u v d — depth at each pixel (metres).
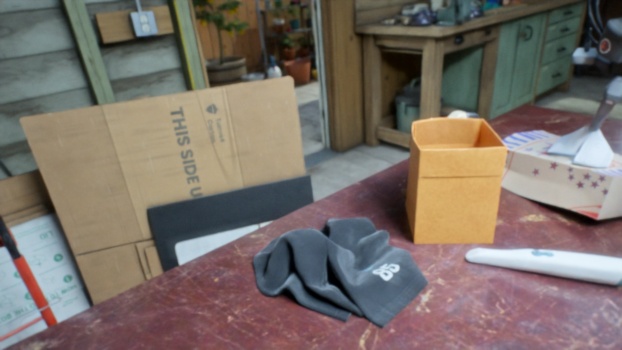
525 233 0.780
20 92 1.727
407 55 3.145
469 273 0.694
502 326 0.587
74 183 1.231
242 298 0.689
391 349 0.569
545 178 0.851
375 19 2.764
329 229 0.770
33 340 0.647
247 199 1.382
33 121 1.139
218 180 1.353
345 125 2.942
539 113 1.374
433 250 0.759
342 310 0.637
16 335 1.356
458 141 0.841
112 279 1.380
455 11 2.229
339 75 2.752
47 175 1.202
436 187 0.720
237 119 1.295
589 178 0.759
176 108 1.231
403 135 2.789
